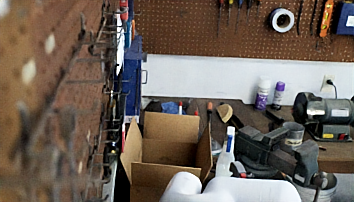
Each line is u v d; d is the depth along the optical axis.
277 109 2.257
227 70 2.242
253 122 2.045
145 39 2.114
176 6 2.047
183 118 1.474
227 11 2.072
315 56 2.205
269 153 1.575
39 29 0.335
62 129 0.363
